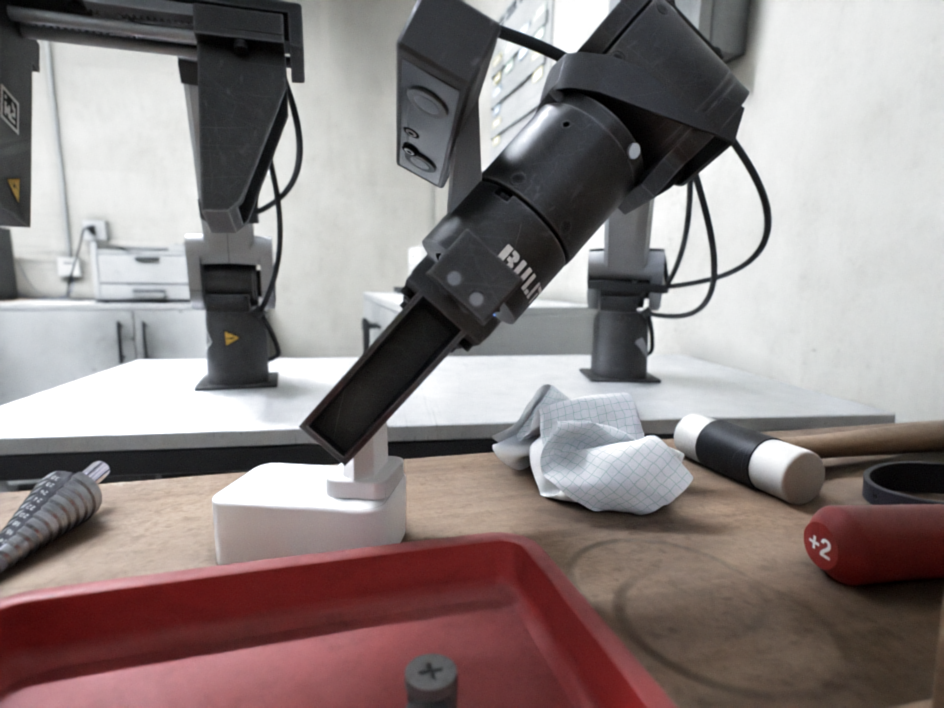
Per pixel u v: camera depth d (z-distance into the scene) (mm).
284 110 264
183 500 325
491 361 903
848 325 720
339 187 2820
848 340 720
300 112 2727
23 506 268
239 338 664
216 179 230
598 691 166
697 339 992
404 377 242
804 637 208
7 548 247
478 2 2142
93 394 636
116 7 232
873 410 597
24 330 2123
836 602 231
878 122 679
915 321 643
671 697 178
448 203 267
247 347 671
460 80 202
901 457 418
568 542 277
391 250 2931
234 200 231
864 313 699
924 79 631
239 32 235
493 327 216
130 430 494
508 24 1833
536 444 340
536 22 1597
